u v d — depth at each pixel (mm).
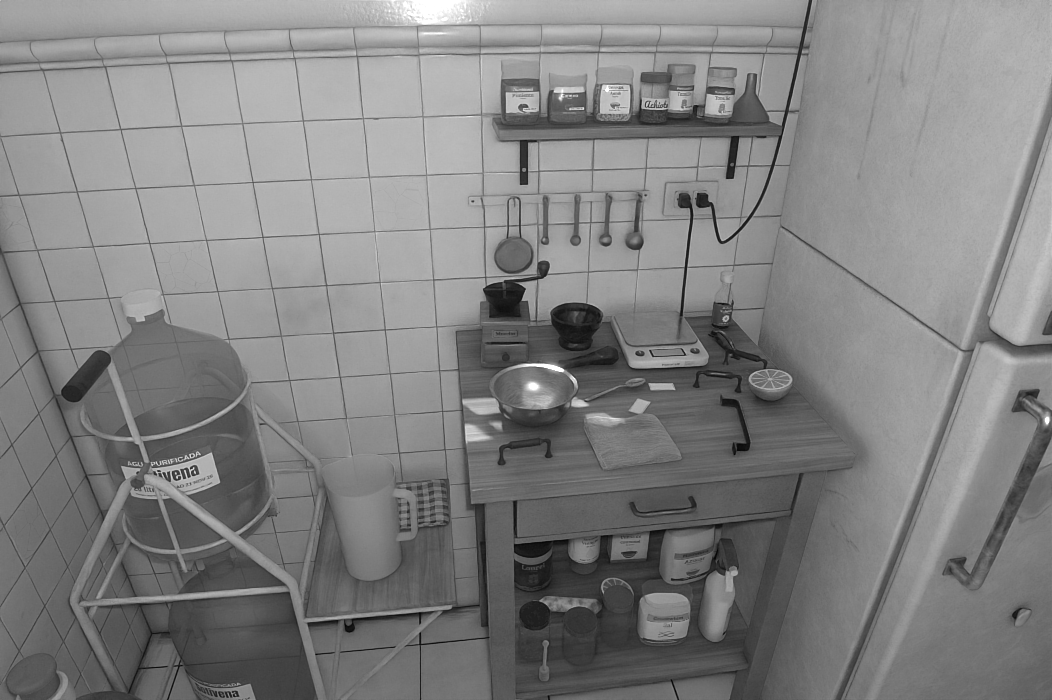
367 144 1249
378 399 1514
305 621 1261
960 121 828
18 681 997
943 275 881
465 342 1394
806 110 1187
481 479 1006
